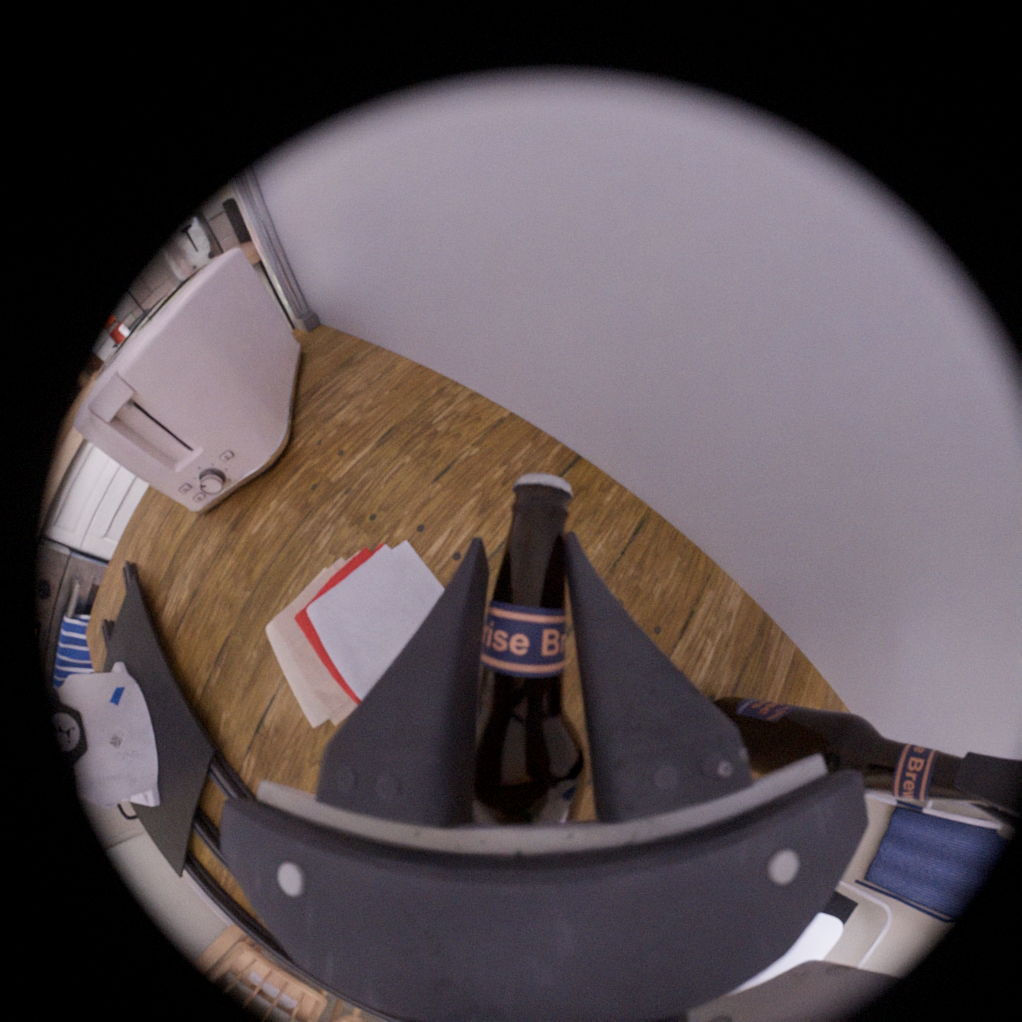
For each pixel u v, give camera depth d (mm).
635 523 262
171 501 168
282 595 192
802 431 116
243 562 187
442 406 256
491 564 231
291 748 166
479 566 84
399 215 90
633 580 250
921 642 125
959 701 102
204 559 174
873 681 203
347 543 213
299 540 204
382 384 252
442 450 245
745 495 183
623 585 247
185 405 82
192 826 89
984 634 65
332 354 252
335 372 246
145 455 75
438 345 224
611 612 65
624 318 126
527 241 100
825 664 254
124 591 124
